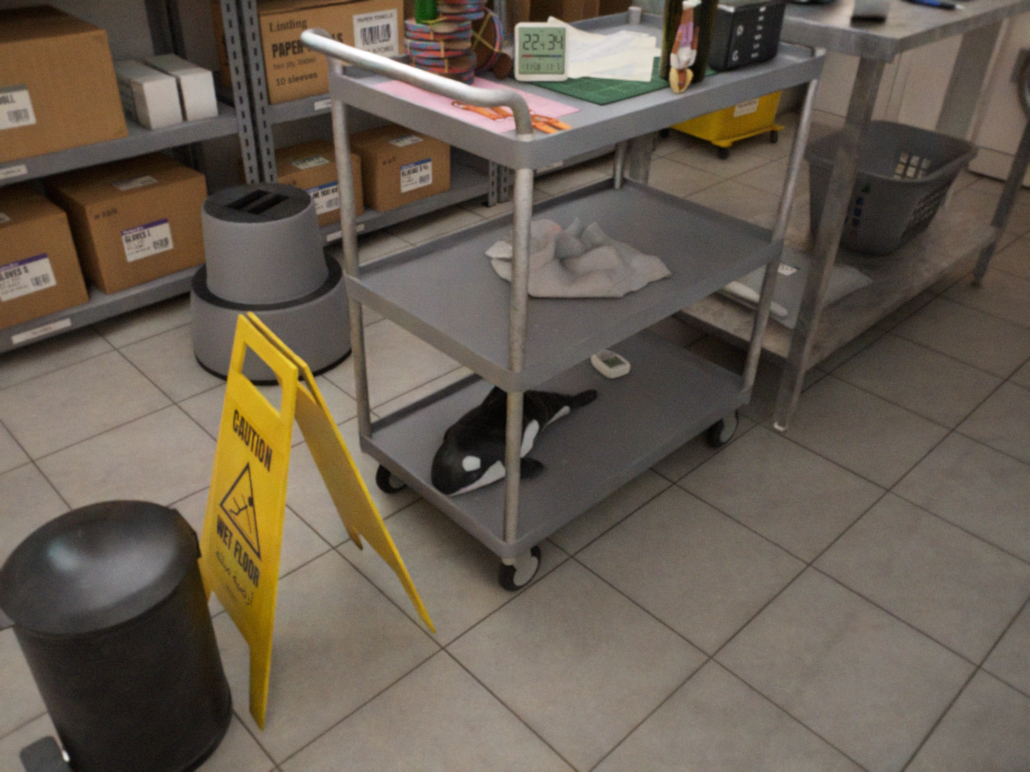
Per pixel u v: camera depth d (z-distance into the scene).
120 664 1.146
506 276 1.602
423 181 2.919
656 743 1.390
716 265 1.679
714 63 1.508
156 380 2.191
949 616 1.625
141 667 1.167
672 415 1.869
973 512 1.867
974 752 1.392
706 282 1.590
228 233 2.037
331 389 2.180
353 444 2.000
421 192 2.934
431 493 1.625
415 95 1.338
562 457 1.740
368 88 1.301
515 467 1.413
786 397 2.021
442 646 1.536
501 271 1.622
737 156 3.690
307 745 1.371
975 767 1.371
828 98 3.997
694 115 1.342
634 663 1.517
